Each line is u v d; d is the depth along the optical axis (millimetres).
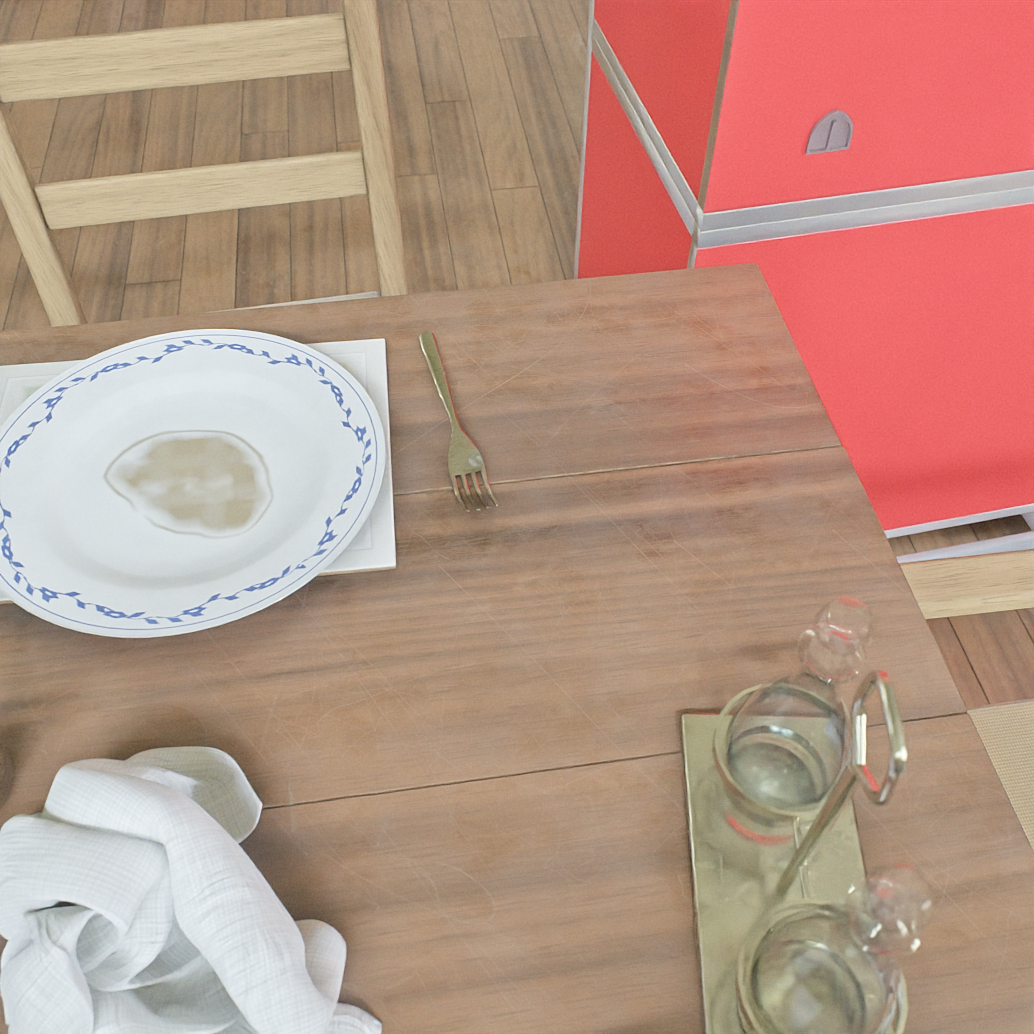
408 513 672
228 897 455
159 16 2686
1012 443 1308
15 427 683
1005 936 507
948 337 1121
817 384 1134
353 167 1148
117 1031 425
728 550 654
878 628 618
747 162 885
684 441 713
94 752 566
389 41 2608
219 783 551
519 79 2495
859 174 921
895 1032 433
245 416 709
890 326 1087
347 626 618
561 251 2076
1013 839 538
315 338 778
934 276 1043
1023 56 863
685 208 960
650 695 589
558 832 539
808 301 1031
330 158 1136
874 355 1117
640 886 522
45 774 558
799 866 478
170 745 569
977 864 529
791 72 826
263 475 676
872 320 1073
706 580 640
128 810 463
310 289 1998
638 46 1014
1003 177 960
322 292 1993
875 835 539
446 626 618
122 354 727
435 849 533
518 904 516
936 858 531
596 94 1186
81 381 711
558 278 2023
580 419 726
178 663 601
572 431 719
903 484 1326
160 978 462
